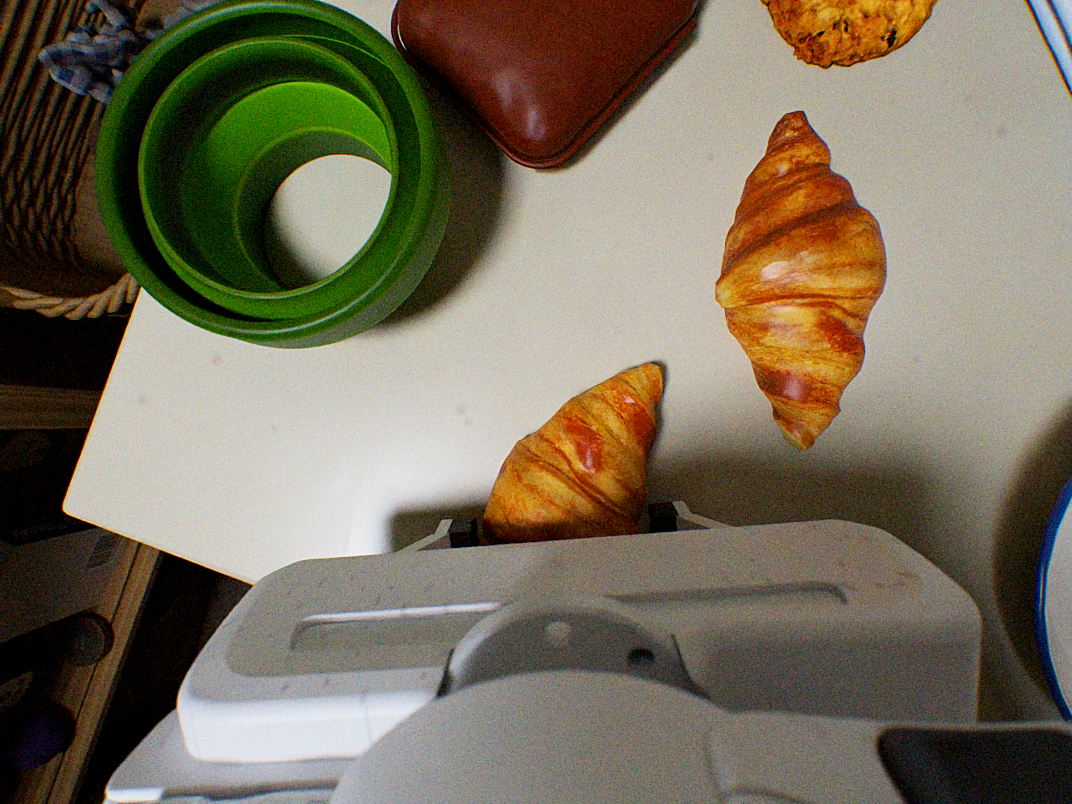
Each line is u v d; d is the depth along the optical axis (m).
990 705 0.239
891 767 0.072
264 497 0.252
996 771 0.072
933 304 0.243
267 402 0.253
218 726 0.121
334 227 0.254
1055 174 0.243
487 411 0.249
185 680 0.133
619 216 0.249
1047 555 0.195
